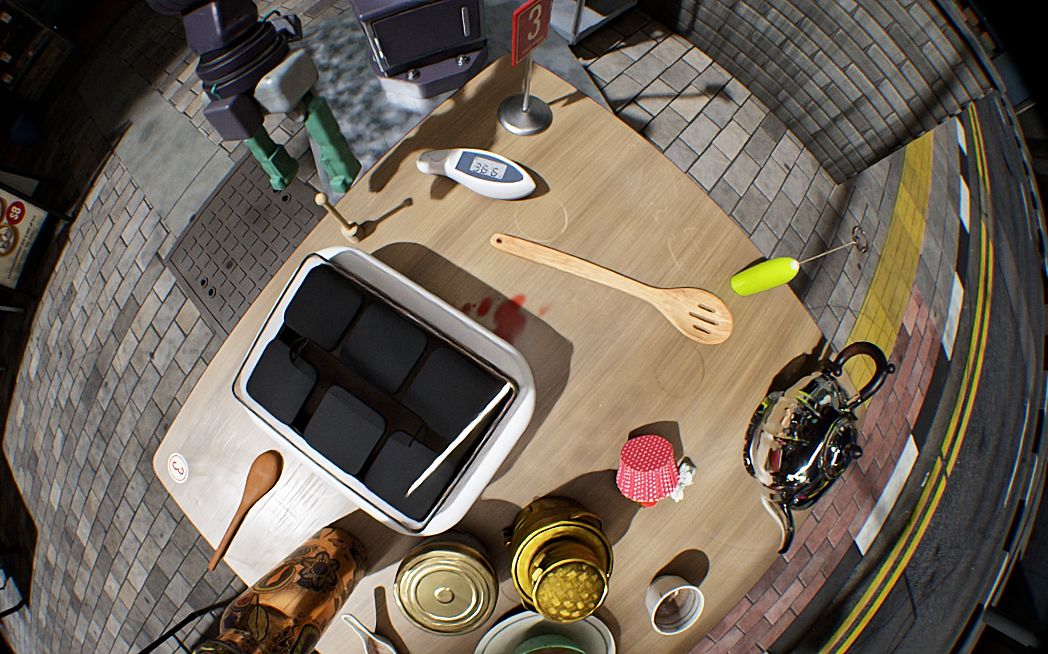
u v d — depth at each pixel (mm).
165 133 1309
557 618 296
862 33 409
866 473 1039
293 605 278
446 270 436
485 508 432
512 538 393
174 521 1291
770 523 399
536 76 425
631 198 417
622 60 1132
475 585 353
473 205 433
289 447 362
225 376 461
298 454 361
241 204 1262
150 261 1305
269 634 242
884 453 1025
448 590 355
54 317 1382
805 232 1072
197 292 1278
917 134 491
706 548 408
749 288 374
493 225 431
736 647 1091
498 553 431
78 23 1544
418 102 624
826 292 1064
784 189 1077
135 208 1318
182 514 1287
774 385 400
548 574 299
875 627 987
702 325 400
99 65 1417
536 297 427
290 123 1244
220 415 462
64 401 1366
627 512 418
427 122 438
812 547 1066
